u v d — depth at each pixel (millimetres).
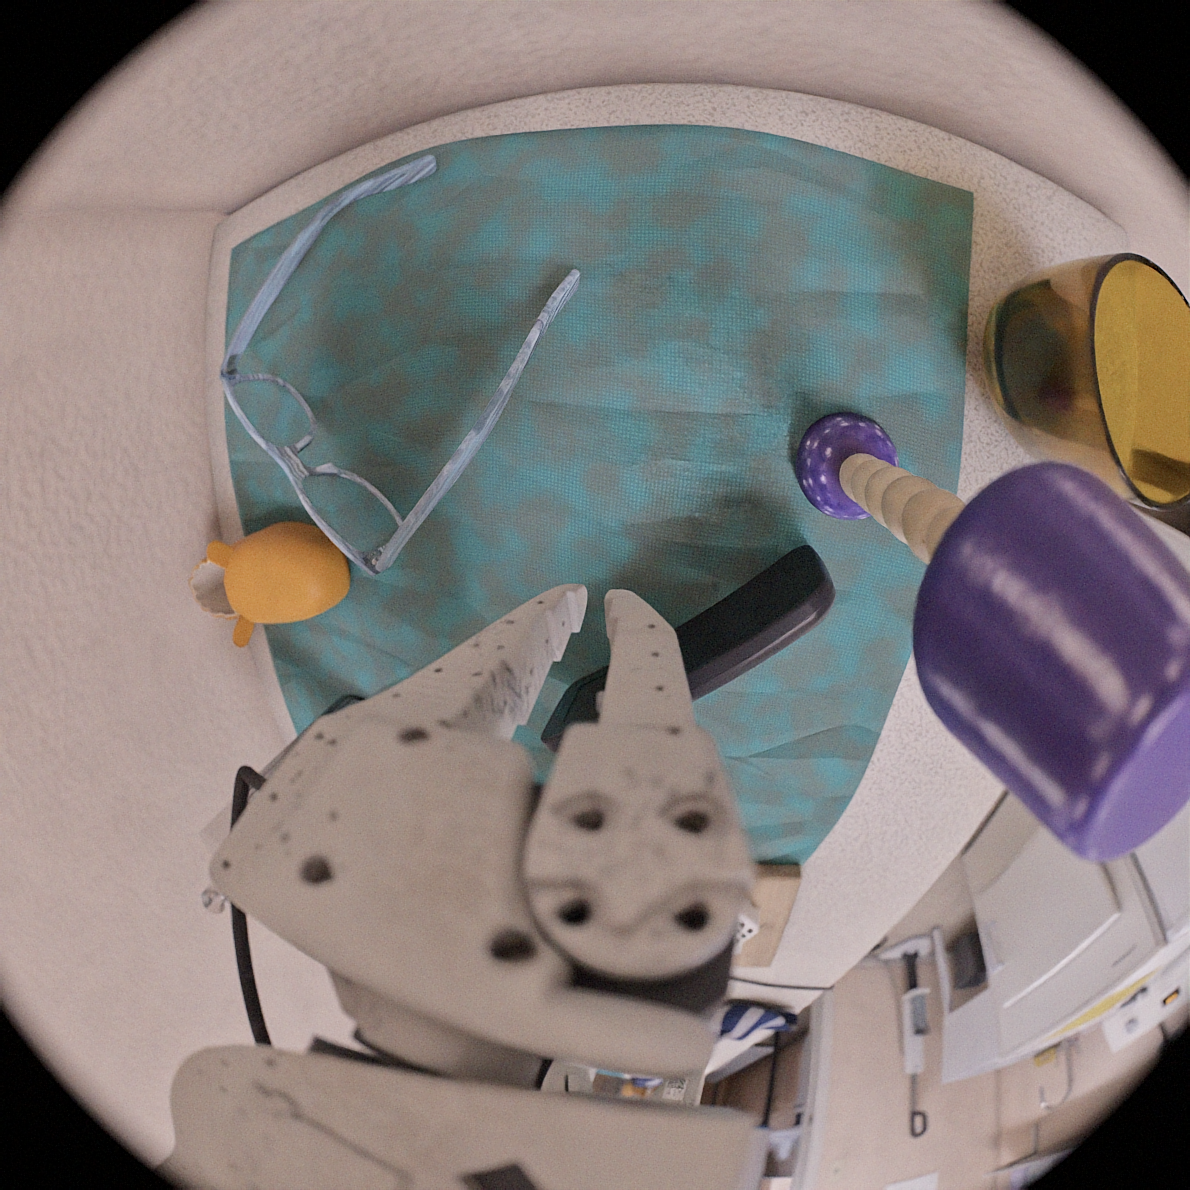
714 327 157
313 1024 341
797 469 167
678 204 137
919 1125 682
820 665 201
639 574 206
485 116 131
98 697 176
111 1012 102
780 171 120
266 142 115
